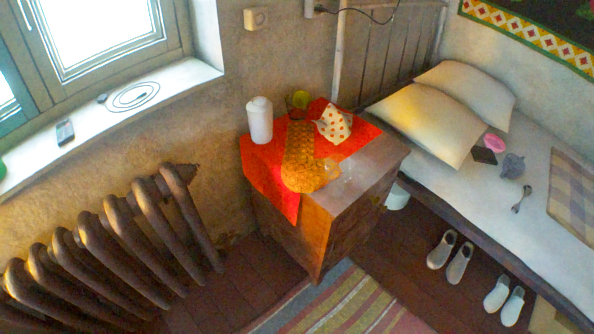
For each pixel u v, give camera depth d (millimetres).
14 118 467
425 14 1332
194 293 1083
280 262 1216
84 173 563
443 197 897
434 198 955
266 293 1105
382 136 895
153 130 665
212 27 646
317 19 836
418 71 1708
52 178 493
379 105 1038
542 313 816
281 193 829
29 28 378
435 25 1514
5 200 404
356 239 1108
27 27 371
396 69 1452
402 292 1091
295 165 782
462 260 1109
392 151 842
